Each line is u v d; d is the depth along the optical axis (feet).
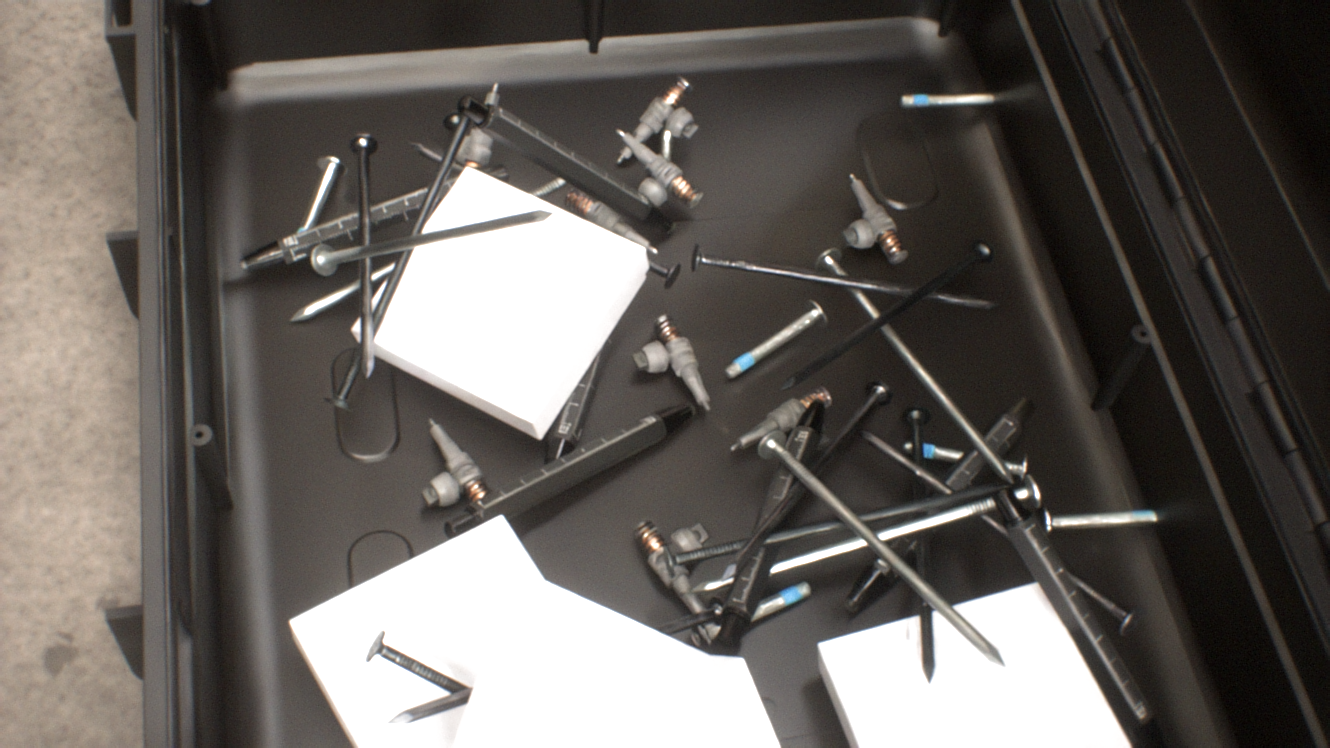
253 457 2.144
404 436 2.183
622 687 1.779
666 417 2.182
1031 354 2.340
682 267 2.376
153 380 1.879
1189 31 2.204
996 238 2.452
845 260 2.407
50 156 2.410
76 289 2.284
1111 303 2.219
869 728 1.886
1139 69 2.210
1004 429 2.176
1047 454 2.249
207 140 2.400
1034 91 2.397
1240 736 1.991
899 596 2.111
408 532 2.105
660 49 2.588
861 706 1.907
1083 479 2.230
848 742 1.996
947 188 2.499
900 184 2.488
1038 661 1.925
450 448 2.136
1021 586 2.133
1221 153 2.094
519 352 2.130
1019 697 1.893
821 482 2.195
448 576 1.979
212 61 2.407
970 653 1.943
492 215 2.221
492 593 1.971
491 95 2.333
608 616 1.775
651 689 1.803
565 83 2.555
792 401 2.213
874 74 2.619
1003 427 2.177
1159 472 2.130
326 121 2.474
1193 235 2.101
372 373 2.226
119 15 2.256
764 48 2.616
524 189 2.432
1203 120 2.124
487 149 2.343
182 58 2.263
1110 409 2.252
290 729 1.949
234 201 2.370
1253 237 2.023
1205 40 2.192
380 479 2.144
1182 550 2.089
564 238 2.194
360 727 1.866
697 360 2.288
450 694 1.815
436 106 2.508
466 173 2.253
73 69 2.506
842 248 2.419
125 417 2.178
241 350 2.230
